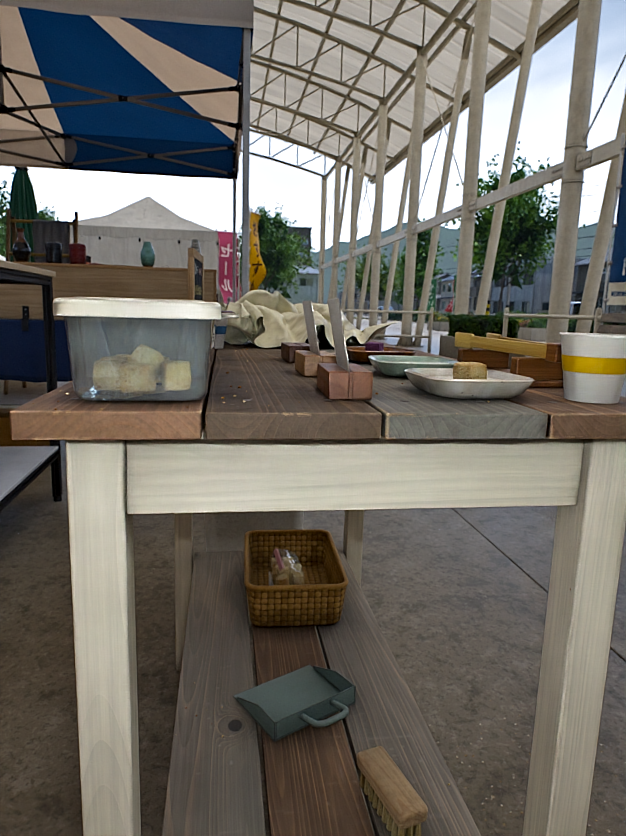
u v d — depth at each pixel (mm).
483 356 627
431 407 400
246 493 409
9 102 4808
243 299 1013
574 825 491
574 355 439
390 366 562
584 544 444
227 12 2490
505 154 10060
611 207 7168
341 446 413
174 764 684
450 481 429
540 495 441
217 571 1186
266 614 972
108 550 394
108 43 4347
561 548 469
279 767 684
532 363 523
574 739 475
